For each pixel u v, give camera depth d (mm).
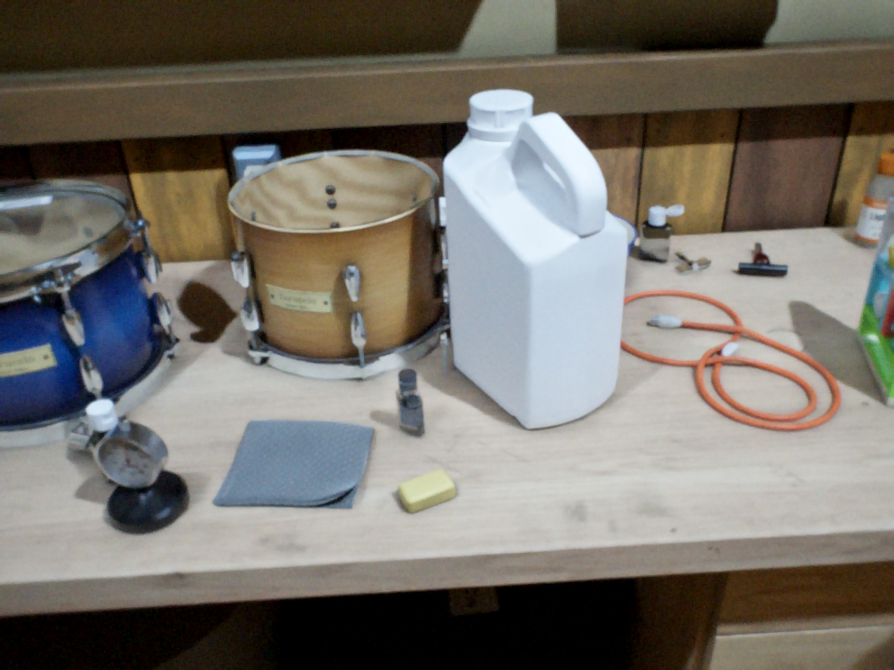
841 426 858
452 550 732
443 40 1101
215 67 1107
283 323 950
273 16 1075
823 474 797
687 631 935
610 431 865
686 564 748
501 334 846
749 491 781
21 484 829
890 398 877
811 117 1180
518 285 786
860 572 825
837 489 779
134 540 757
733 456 824
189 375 984
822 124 1186
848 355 968
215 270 1217
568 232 765
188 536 759
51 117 1084
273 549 741
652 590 1088
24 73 1099
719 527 744
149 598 740
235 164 1126
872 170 1227
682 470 810
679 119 1173
